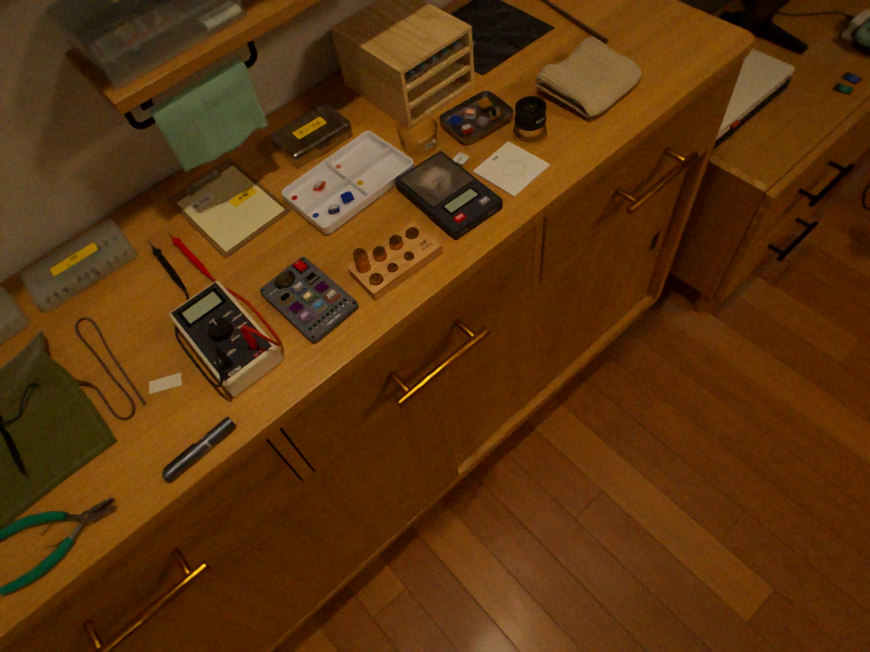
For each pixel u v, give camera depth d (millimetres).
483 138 829
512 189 772
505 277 823
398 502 1107
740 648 1169
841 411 1388
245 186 828
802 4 1442
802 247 1631
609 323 1379
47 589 575
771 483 1323
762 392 1433
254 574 882
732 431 1393
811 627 1174
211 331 663
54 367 688
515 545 1316
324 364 671
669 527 1300
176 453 634
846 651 1147
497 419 1261
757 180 1176
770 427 1387
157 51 661
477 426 1203
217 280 750
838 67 1316
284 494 780
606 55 845
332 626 1272
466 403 1085
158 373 689
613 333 1391
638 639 1197
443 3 1006
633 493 1345
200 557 734
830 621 1175
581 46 861
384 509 1080
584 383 1496
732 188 1213
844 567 1221
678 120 887
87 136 757
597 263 1095
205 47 654
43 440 656
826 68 1318
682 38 894
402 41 810
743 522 1288
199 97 682
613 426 1431
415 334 752
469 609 1260
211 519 698
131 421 660
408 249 723
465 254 728
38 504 621
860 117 1240
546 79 829
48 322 746
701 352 1504
